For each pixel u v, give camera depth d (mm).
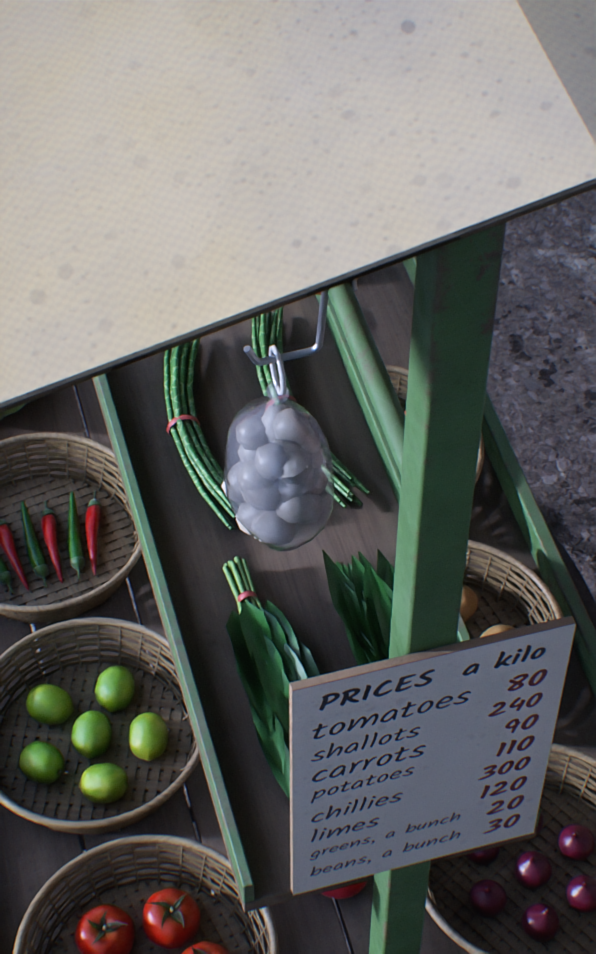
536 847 2020
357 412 1911
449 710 1331
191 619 1756
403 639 1271
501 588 2206
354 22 848
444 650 1272
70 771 2073
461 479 1133
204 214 803
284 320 1989
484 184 777
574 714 2123
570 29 827
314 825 1408
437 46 828
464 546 1190
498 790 1448
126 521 2283
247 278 778
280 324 1951
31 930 1964
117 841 1957
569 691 2142
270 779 1653
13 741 2098
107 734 2066
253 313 771
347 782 1371
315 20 854
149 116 844
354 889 1968
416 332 1056
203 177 816
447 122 801
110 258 801
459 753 1384
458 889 1988
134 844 1964
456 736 1363
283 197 799
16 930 1964
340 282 771
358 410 1913
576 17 834
